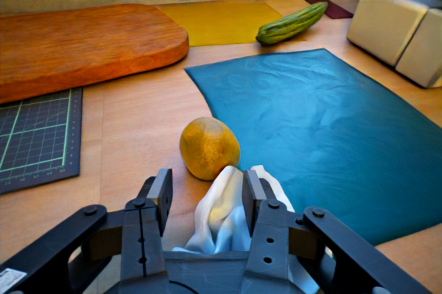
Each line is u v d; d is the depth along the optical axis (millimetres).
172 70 351
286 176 221
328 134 263
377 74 359
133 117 275
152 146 244
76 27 387
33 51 321
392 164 234
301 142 253
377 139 259
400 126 275
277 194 204
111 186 209
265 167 228
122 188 208
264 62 373
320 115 286
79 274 96
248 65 365
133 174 219
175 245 175
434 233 187
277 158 236
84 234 91
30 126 254
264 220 101
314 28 483
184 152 202
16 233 178
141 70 331
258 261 73
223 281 73
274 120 277
